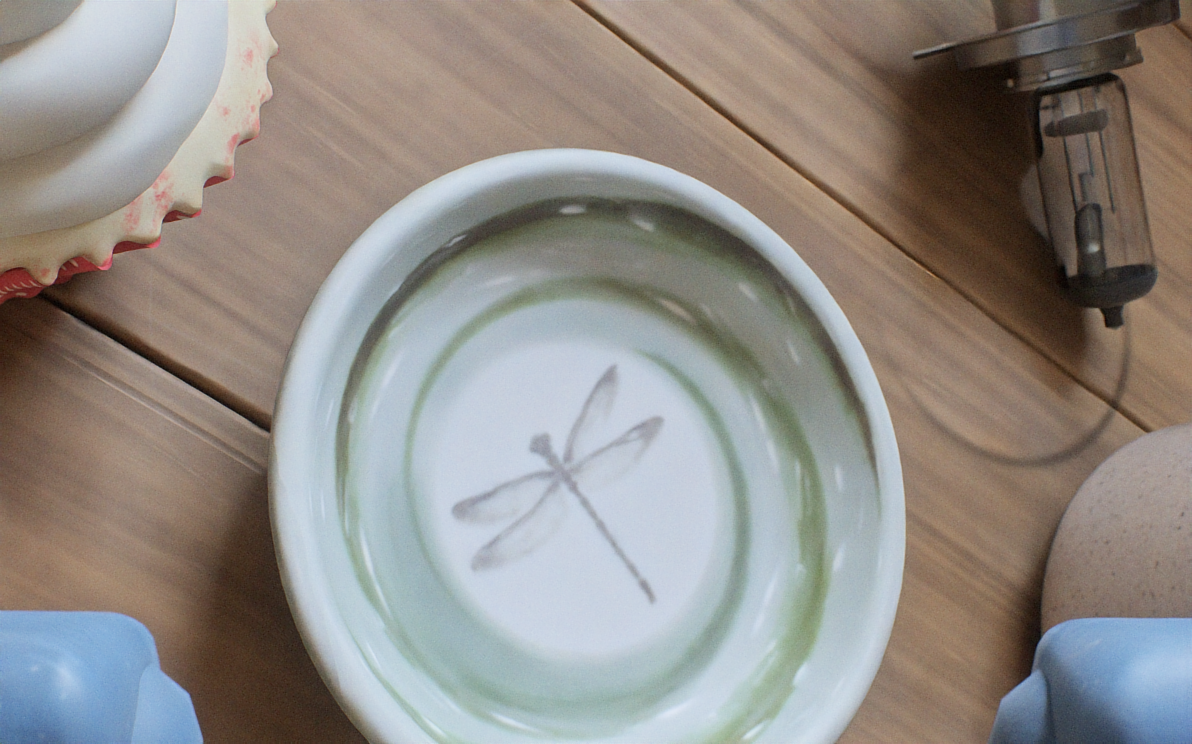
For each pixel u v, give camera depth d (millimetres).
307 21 216
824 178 256
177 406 194
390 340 197
